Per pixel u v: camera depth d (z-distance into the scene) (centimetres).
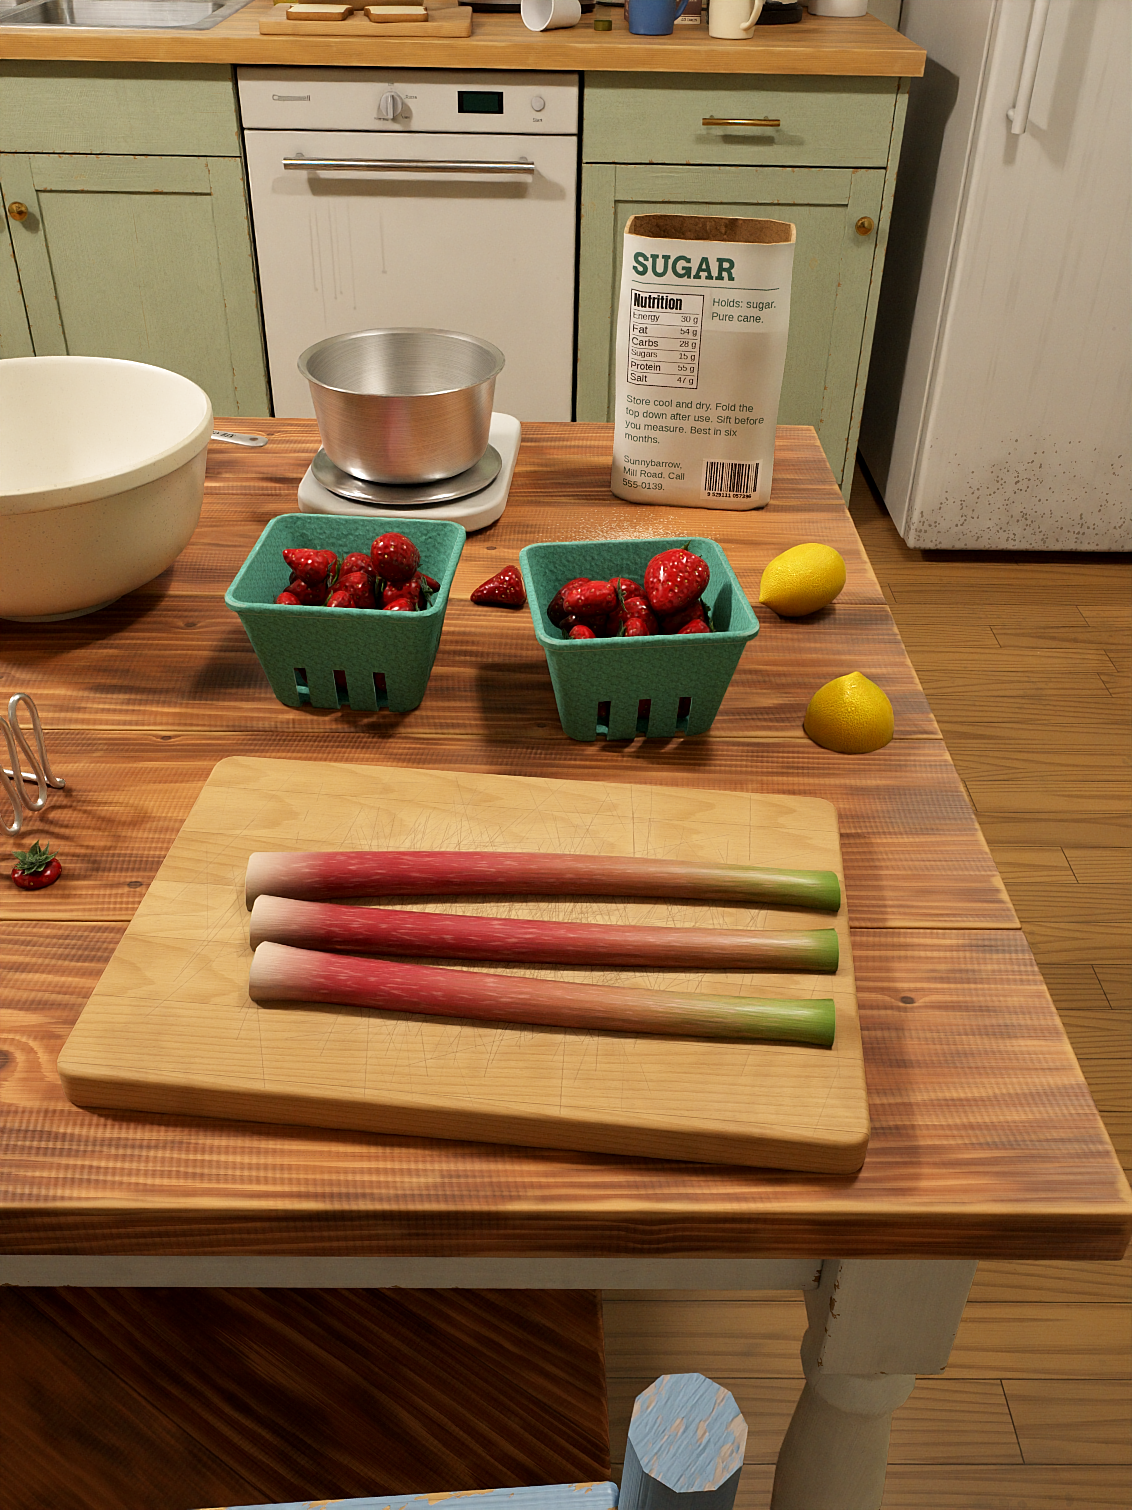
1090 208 234.8
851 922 72.6
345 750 84.9
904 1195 58.3
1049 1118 61.9
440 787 78.1
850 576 105.5
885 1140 60.7
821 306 261.5
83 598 92.3
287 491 116.6
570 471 121.2
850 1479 78.8
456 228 252.3
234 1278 70.3
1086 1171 59.5
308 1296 87.3
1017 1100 62.7
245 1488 77.3
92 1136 60.1
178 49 231.3
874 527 289.6
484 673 92.7
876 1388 73.9
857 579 105.1
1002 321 245.8
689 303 105.8
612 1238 58.5
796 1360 133.4
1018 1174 59.3
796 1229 58.2
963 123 237.7
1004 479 263.1
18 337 262.9
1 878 74.3
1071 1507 122.3
